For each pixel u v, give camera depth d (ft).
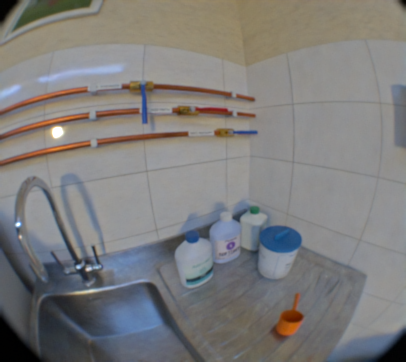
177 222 1.727
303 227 1.591
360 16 0.436
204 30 1.481
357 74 0.806
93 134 1.113
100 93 1.073
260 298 1.004
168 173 1.584
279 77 1.552
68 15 0.527
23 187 0.426
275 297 0.986
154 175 1.503
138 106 1.300
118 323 1.028
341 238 1.169
